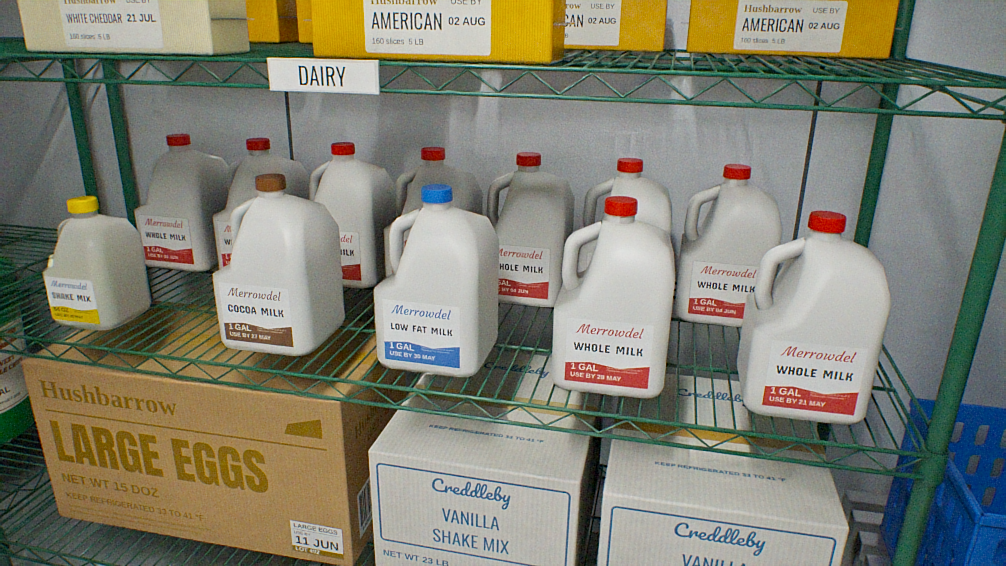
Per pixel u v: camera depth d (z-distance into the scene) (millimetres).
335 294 1116
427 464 1100
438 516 1131
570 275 976
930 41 1164
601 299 910
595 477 1399
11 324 1572
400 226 1008
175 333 1365
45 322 1823
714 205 1182
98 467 1298
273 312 1028
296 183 1345
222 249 1346
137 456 1268
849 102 1223
